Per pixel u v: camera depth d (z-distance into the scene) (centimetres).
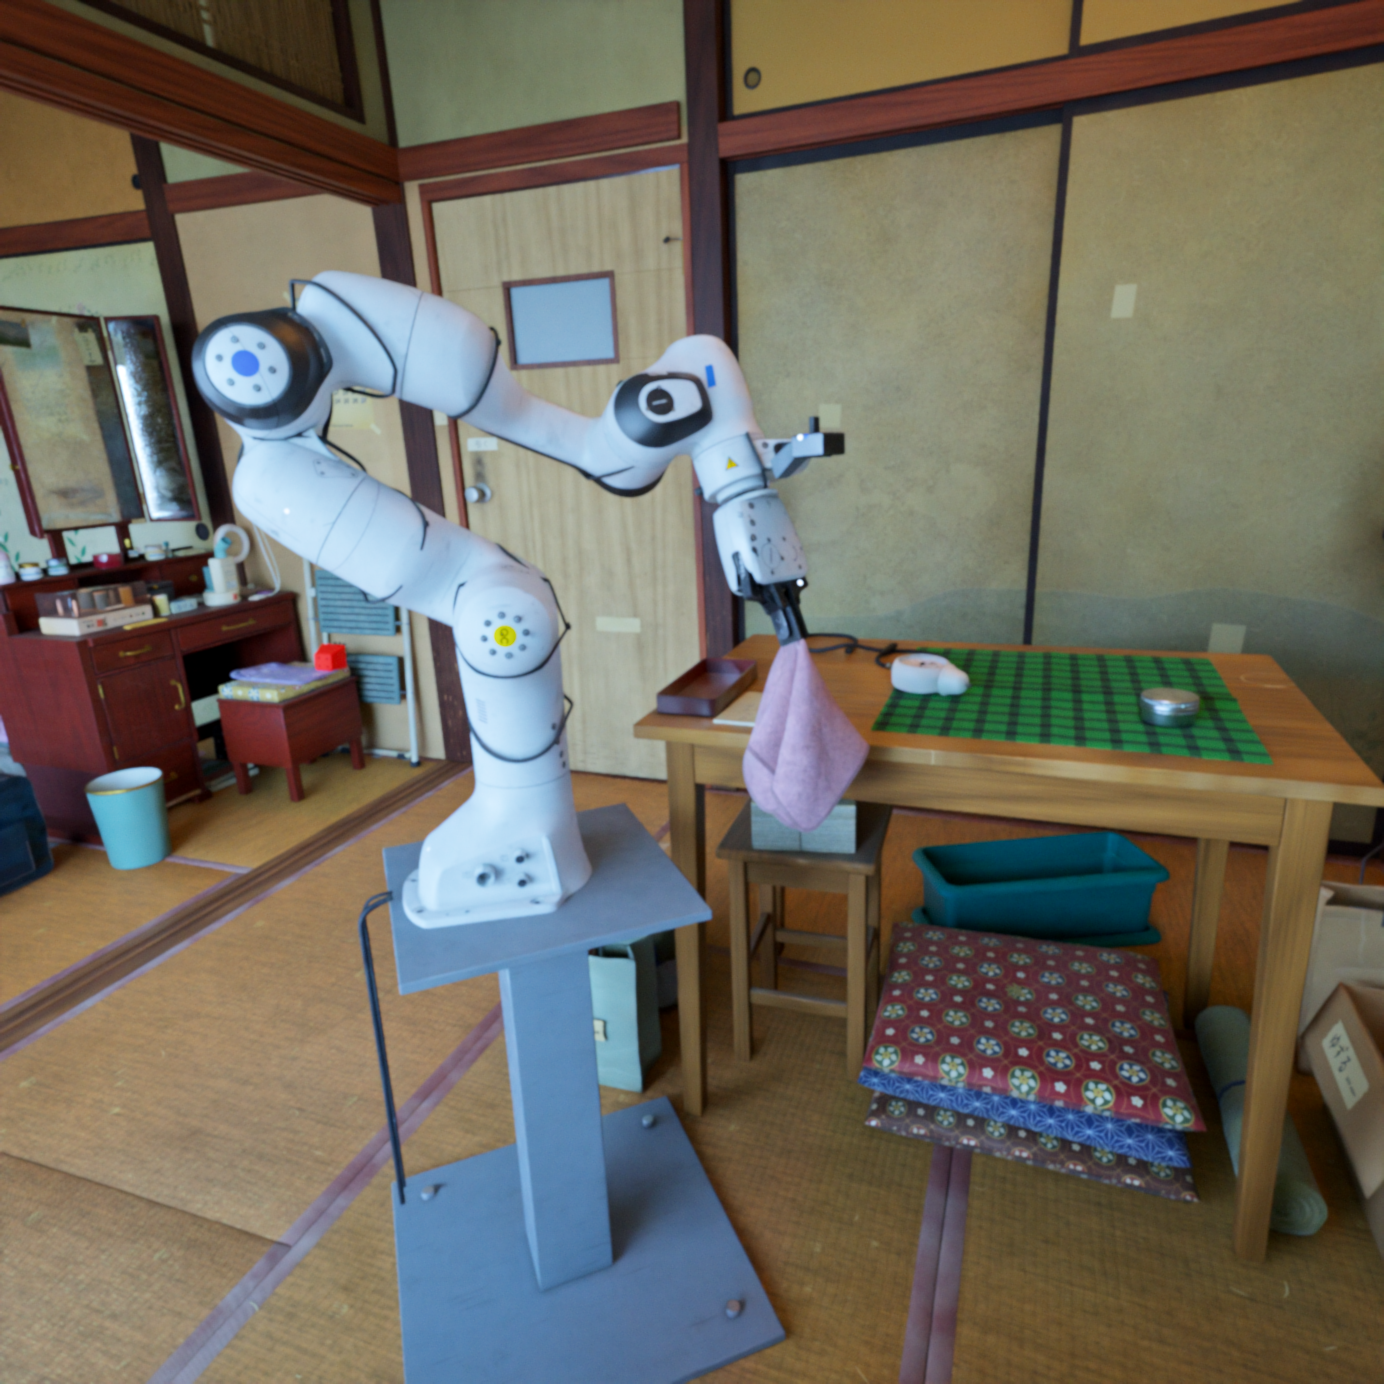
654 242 248.3
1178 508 222.5
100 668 260.8
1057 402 225.2
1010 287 225.0
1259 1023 115.3
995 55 213.5
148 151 295.7
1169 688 125.1
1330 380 205.5
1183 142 203.0
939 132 221.4
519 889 104.8
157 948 211.5
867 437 246.7
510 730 100.4
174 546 343.5
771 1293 122.1
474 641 90.8
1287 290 203.7
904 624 257.3
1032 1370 111.9
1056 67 205.4
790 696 105.0
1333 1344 114.5
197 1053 174.9
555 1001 111.9
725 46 232.8
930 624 254.8
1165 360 215.0
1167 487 222.0
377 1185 142.2
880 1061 141.5
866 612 260.2
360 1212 137.6
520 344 272.1
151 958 207.5
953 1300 120.2
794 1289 122.5
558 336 267.2
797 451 97.3
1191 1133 146.0
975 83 211.4
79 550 361.7
